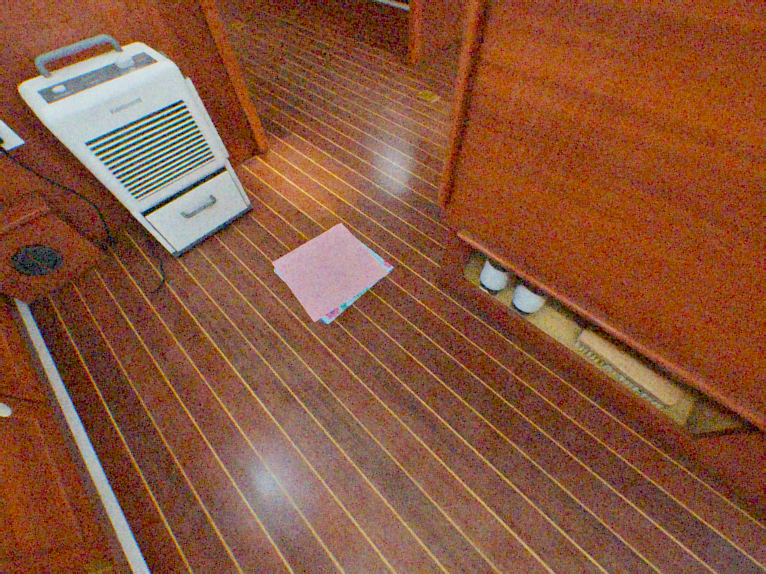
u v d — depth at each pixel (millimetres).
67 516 520
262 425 682
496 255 512
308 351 769
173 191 820
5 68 663
